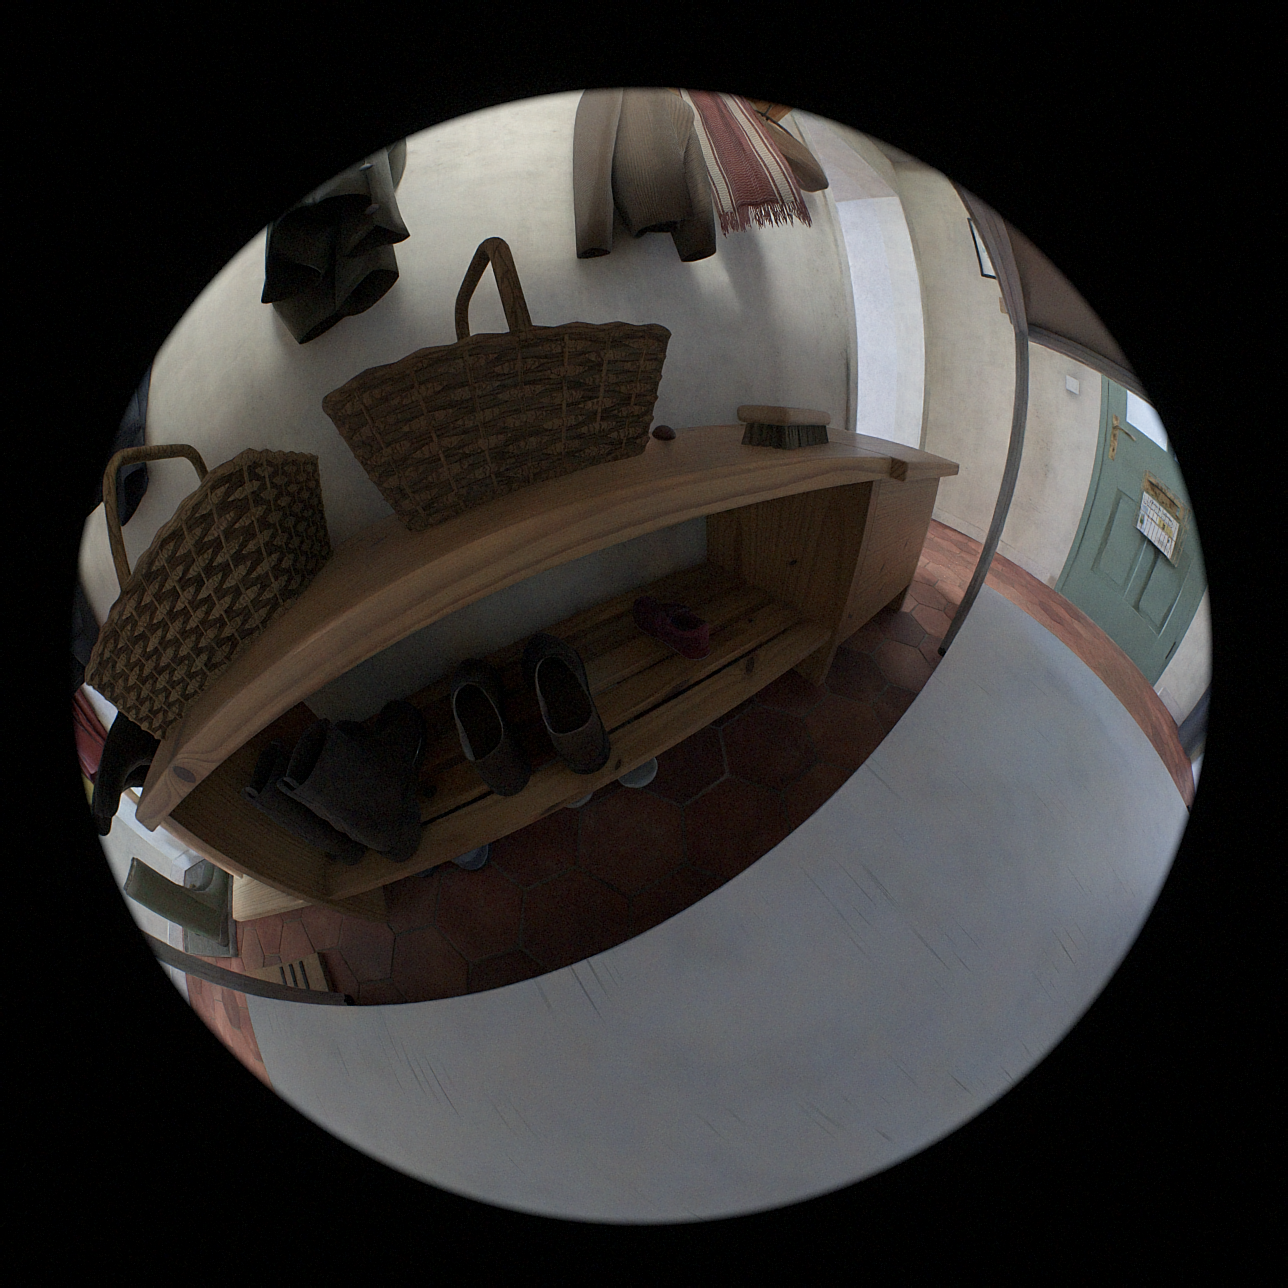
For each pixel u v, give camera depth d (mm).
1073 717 175
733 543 642
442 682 540
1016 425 196
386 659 497
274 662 97
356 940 271
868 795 230
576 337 149
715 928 178
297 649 104
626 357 180
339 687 458
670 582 683
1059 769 148
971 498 1027
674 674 487
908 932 130
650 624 543
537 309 290
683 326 402
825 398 653
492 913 357
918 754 243
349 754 256
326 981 170
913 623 698
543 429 193
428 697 515
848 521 385
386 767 322
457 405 143
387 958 263
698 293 357
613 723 445
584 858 425
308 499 190
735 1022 118
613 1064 98
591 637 577
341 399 89
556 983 152
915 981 94
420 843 313
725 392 534
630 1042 113
